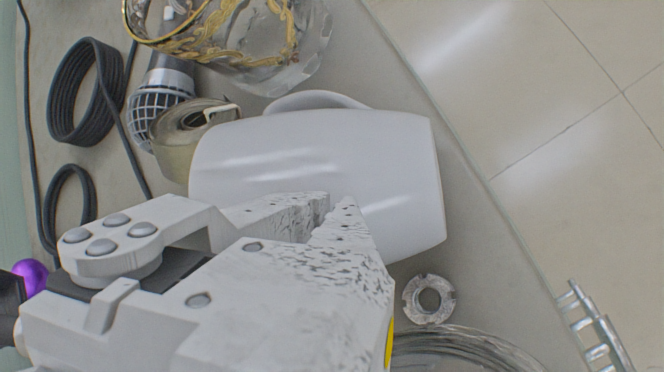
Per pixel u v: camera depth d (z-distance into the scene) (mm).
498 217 203
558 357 179
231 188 171
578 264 851
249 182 169
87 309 70
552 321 183
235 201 170
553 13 948
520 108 960
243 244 86
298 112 191
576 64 909
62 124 385
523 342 187
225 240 104
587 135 880
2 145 468
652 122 812
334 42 263
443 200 217
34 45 496
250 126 186
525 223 919
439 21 1087
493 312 196
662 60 813
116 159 353
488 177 974
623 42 860
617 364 237
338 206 134
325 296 68
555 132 915
